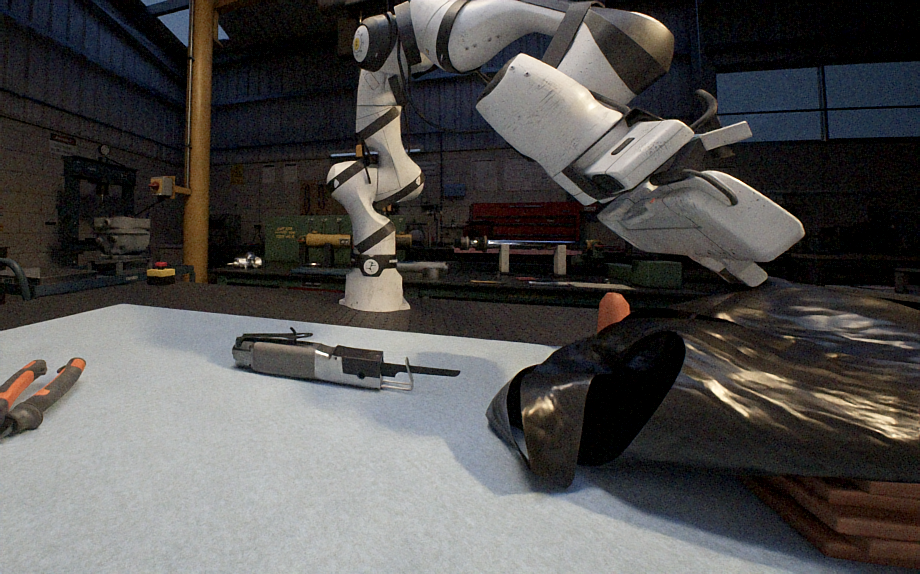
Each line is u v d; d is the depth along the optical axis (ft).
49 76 11.316
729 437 0.636
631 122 1.033
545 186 12.698
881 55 9.549
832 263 8.588
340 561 0.607
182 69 17.374
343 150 14.396
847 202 9.826
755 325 0.836
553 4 1.360
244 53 16.469
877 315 0.723
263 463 0.879
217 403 1.192
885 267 8.183
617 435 0.962
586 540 0.639
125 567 0.586
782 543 0.598
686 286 8.871
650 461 0.713
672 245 1.088
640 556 0.598
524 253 10.052
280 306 2.870
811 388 0.636
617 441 0.936
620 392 1.133
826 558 0.555
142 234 5.722
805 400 0.616
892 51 9.395
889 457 0.514
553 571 0.579
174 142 17.246
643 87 1.179
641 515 0.693
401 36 2.000
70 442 0.945
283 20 14.541
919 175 9.196
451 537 0.657
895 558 0.514
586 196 1.133
